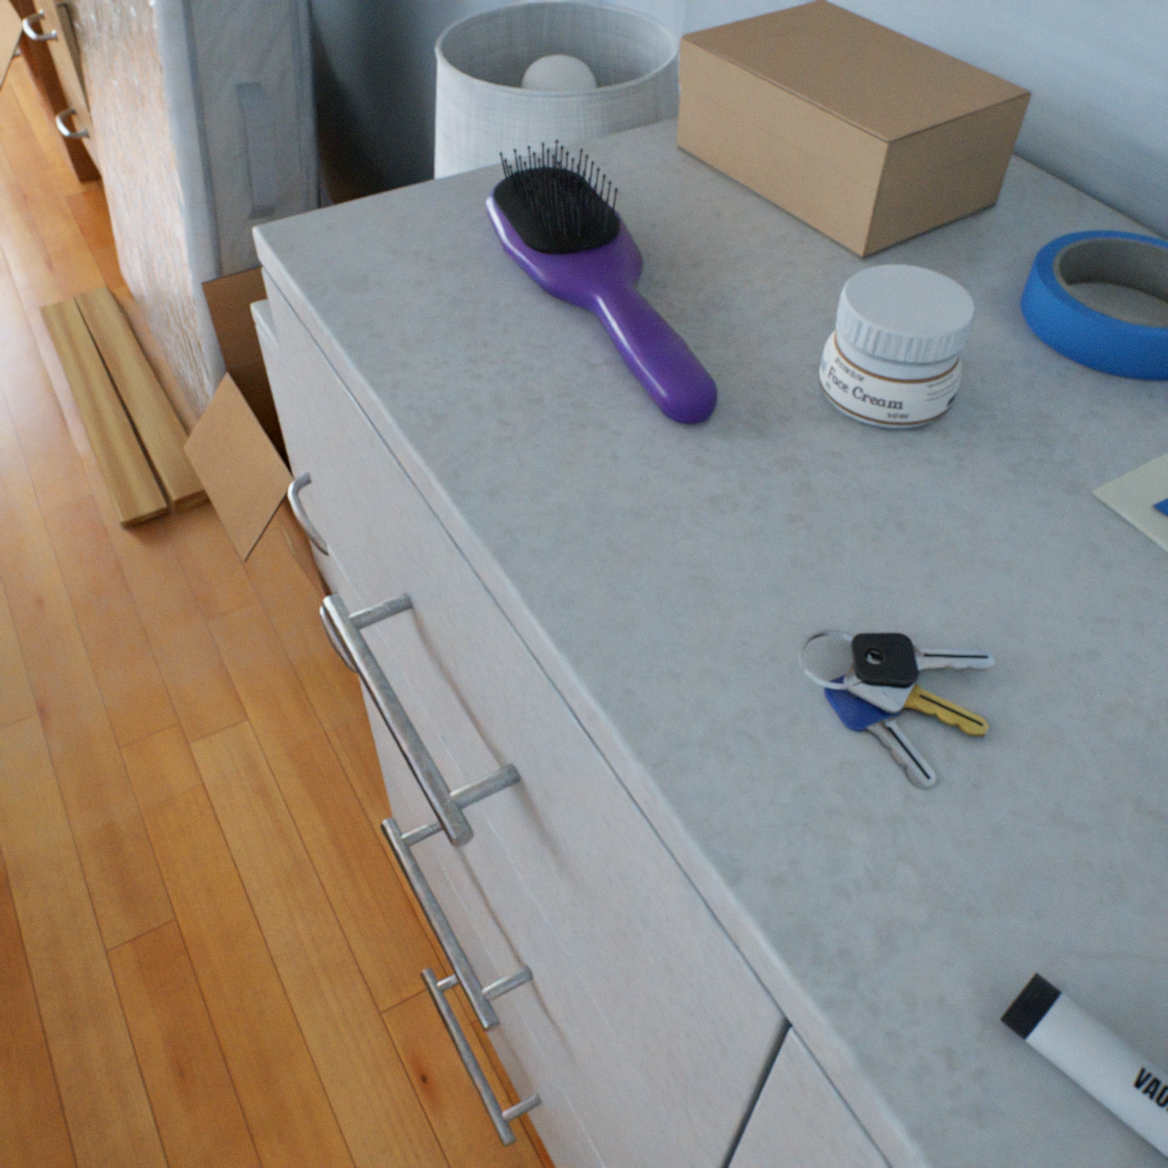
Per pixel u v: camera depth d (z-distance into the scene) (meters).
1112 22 0.590
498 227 0.571
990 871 0.328
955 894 0.323
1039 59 0.640
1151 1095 0.267
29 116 2.666
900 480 0.451
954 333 0.441
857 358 0.462
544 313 0.535
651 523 0.432
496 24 0.803
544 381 0.497
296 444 1.181
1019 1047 0.292
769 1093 0.358
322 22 1.795
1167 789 0.348
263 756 1.368
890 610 0.401
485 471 0.454
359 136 1.846
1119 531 0.431
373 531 0.604
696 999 0.391
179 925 1.212
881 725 0.363
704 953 0.363
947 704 0.366
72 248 2.222
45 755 1.367
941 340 0.441
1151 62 0.579
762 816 0.341
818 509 0.439
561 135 0.707
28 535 1.640
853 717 0.365
